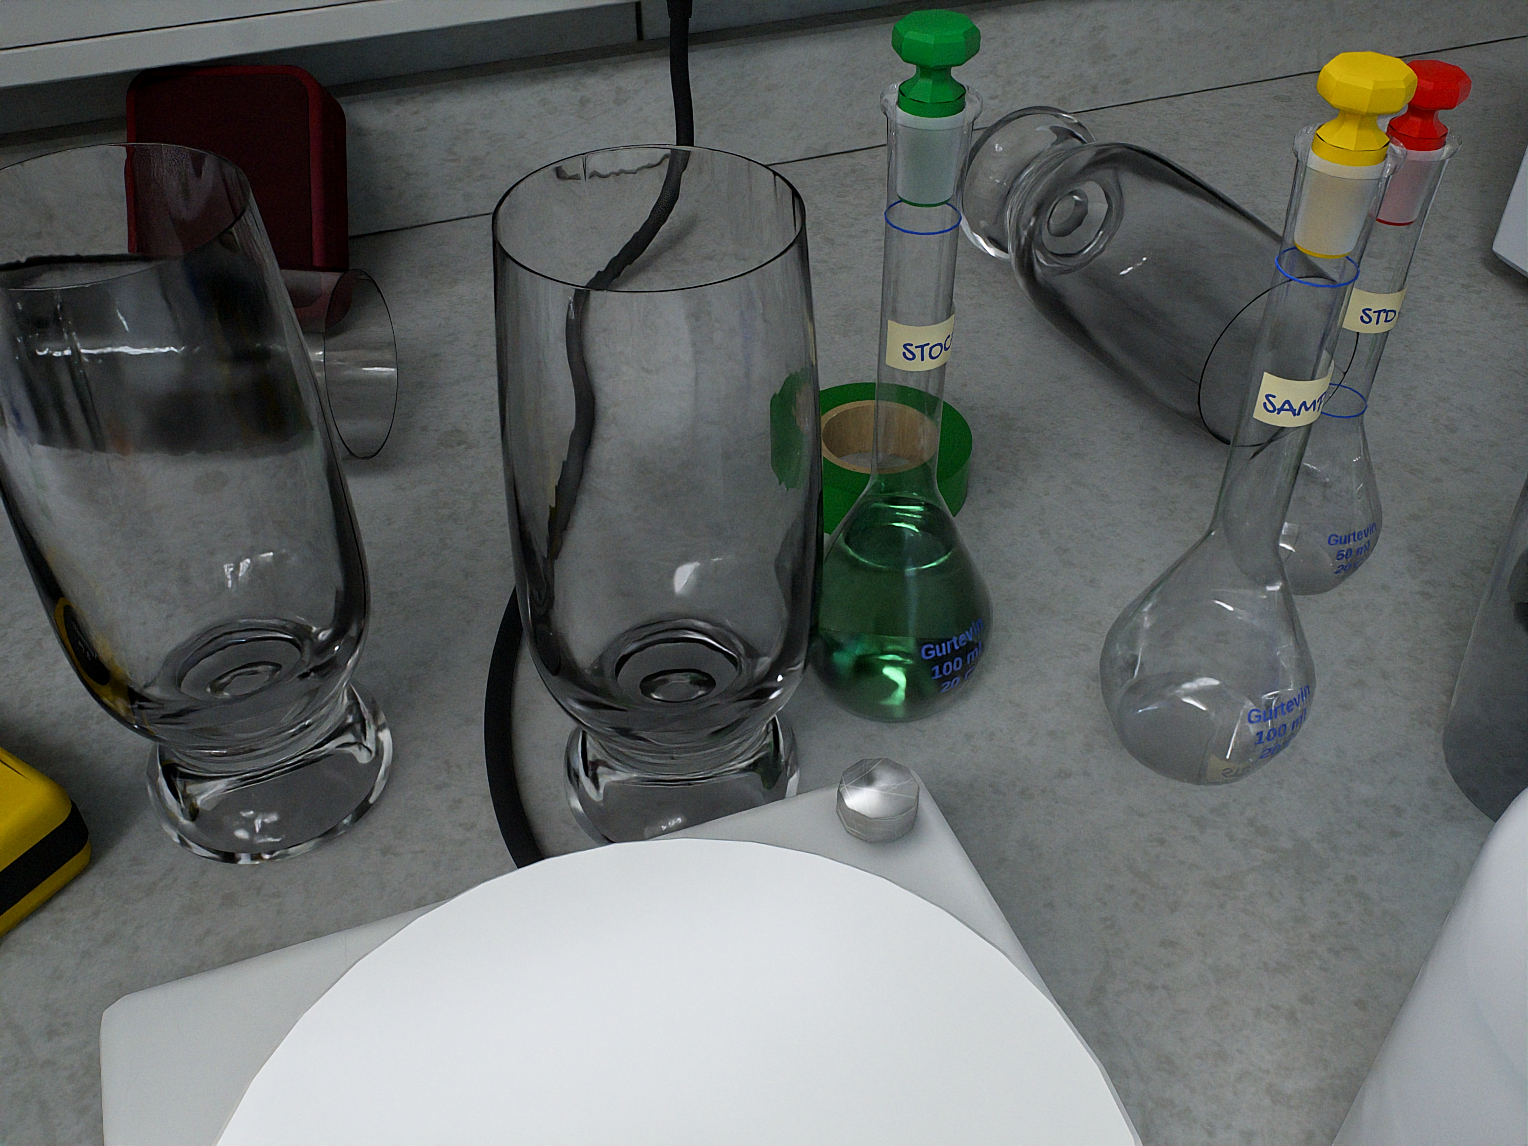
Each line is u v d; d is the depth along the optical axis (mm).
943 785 388
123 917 356
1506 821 229
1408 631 432
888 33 643
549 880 242
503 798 375
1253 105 714
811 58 637
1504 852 222
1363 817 379
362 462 495
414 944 233
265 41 519
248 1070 247
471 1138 208
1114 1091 215
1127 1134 208
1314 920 355
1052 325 561
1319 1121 316
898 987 227
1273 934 352
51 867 353
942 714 407
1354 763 393
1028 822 378
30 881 349
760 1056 218
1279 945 350
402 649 427
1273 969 345
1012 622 435
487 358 544
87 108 560
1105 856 370
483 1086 214
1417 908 358
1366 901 360
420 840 374
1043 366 539
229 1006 256
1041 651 426
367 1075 215
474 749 397
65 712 408
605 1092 213
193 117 522
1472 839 374
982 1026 221
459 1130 209
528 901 239
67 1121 316
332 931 353
